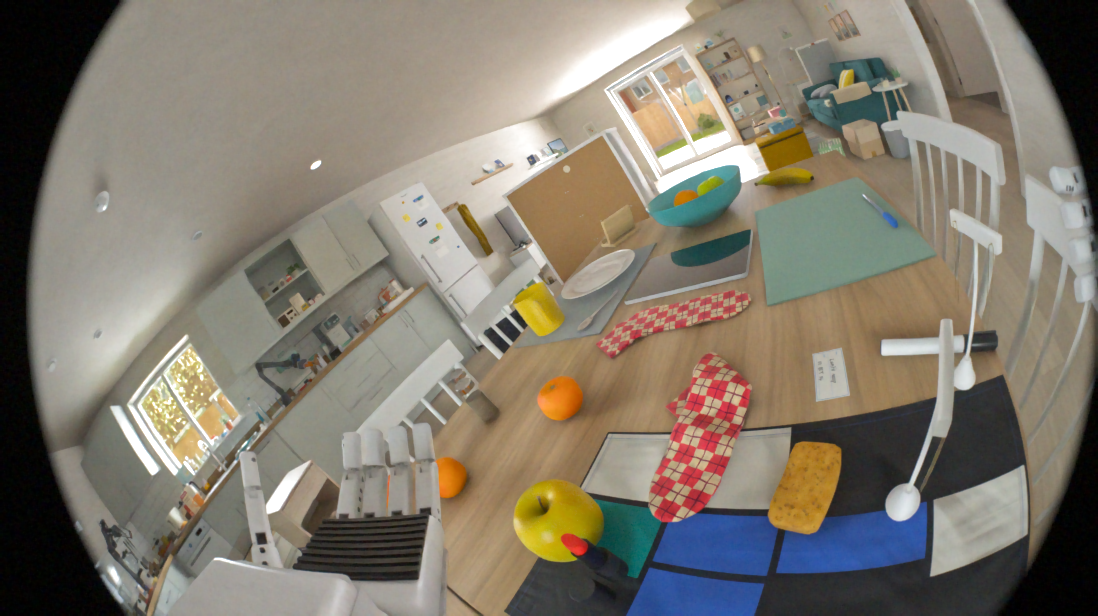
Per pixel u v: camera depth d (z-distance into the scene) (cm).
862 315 26.9
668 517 23.5
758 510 19.6
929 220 101.1
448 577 28.4
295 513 107.8
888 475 13.9
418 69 190.6
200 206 115.4
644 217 192.6
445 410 265.3
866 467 15.9
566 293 84.0
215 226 146.7
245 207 167.6
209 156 94.1
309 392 215.1
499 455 45.4
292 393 243.0
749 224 61.6
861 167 189.8
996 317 44.5
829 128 314.1
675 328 47.6
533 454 41.7
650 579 19.6
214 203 127.9
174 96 44.2
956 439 10.6
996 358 10.2
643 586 19.3
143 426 109.0
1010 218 47.5
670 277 61.1
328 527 13.3
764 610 12.5
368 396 252.6
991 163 15.2
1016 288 37.6
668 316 50.9
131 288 80.8
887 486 13.4
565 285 89.5
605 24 285.6
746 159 401.0
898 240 29.1
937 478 10.2
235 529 127.5
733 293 45.3
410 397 78.5
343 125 190.7
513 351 76.9
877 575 8.9
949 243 82.2
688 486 25.1
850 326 27.2
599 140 176.1
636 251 86.2
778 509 17.3
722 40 388.8
